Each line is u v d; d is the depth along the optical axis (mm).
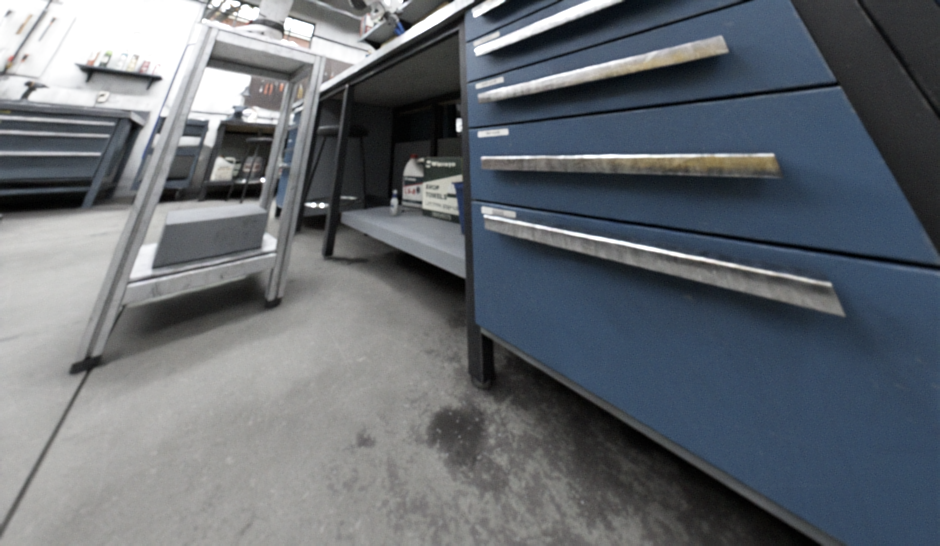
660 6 395
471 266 555
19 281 917
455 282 909
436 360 554
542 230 415
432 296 816
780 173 258
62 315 715
